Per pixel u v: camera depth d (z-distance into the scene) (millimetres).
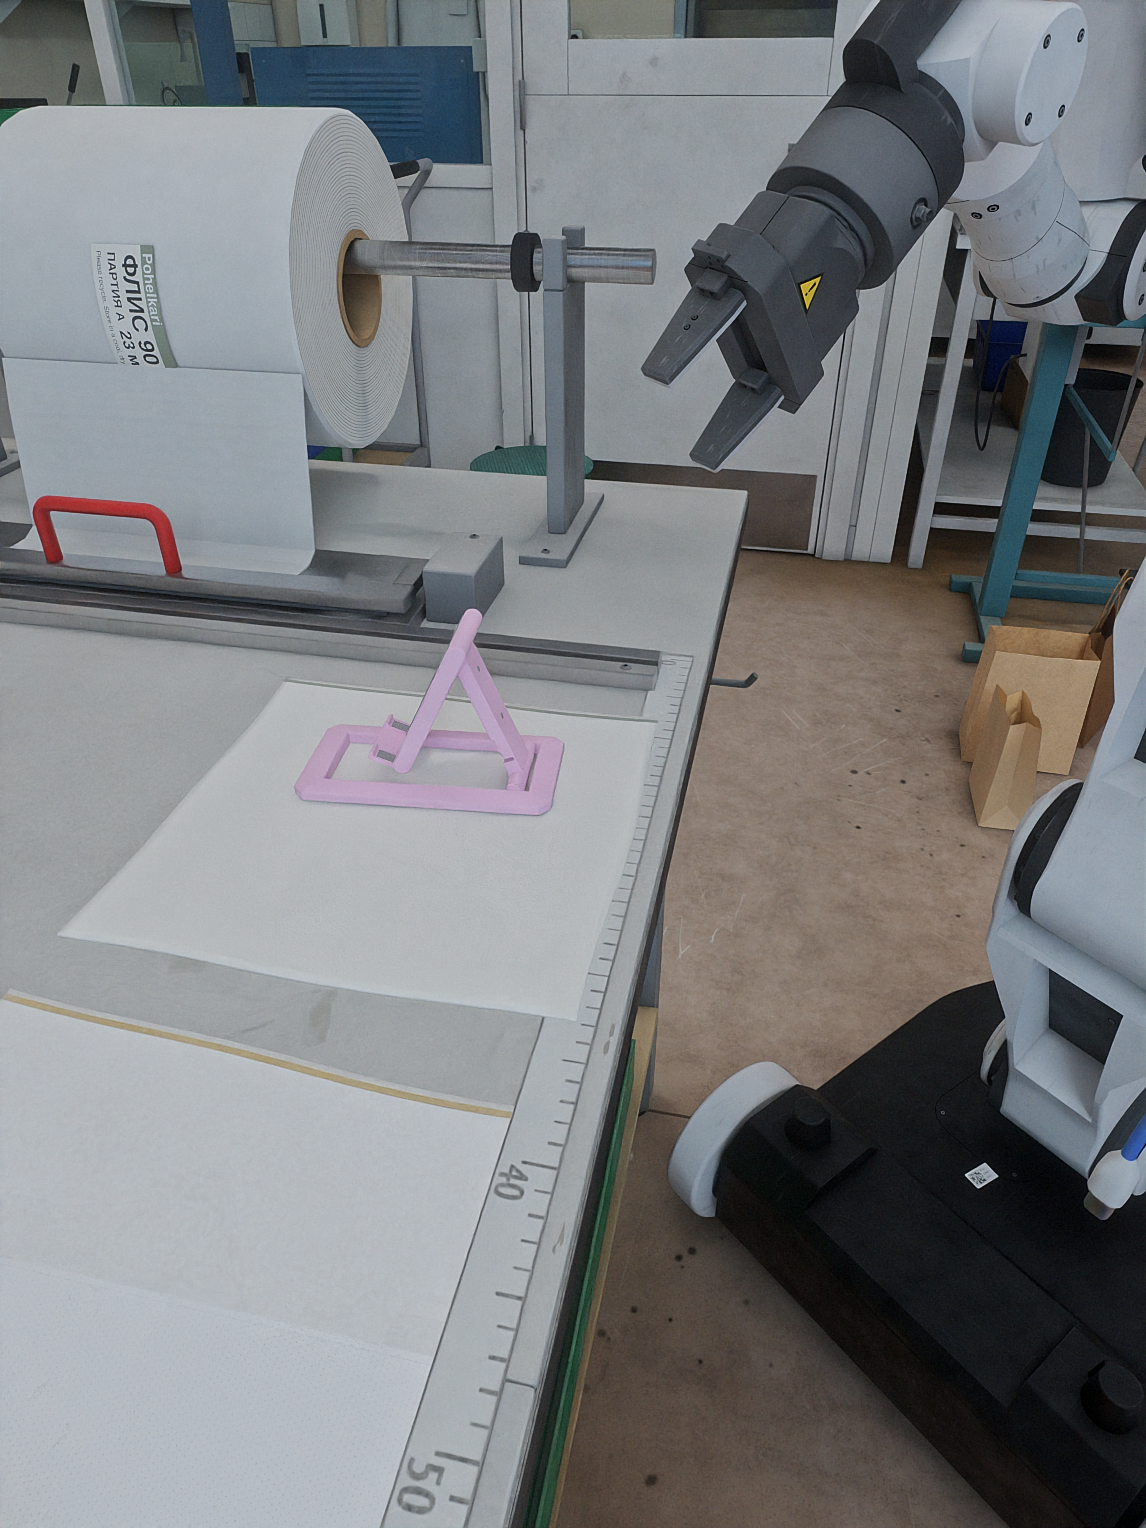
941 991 1589
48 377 806
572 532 880
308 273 751
